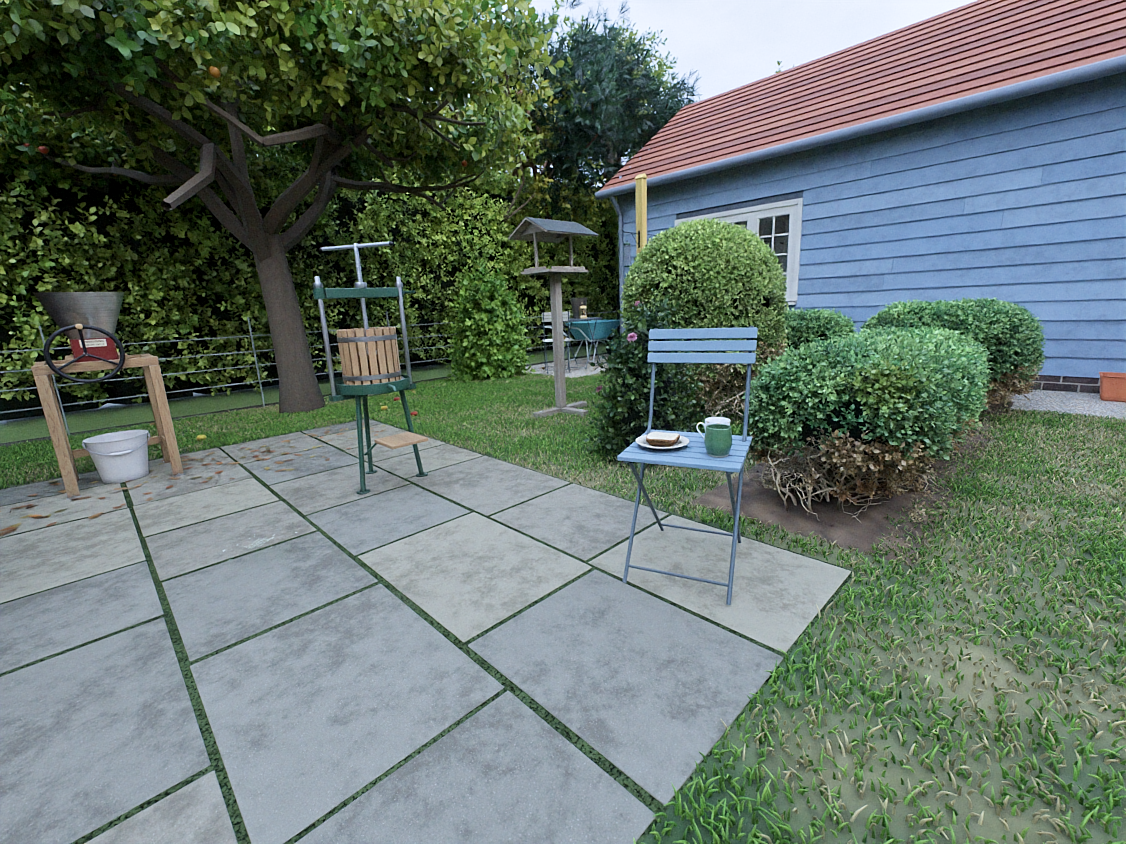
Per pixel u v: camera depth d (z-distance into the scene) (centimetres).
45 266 503.1
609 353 858.8
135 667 140.4
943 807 93.2
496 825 93.2
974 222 456.2
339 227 731.2
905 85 503.5
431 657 138.5
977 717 112.1
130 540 222.0
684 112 814.9
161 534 226.6
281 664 138.6
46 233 493.1
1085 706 114.0
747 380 172.4
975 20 534.1
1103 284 408.0
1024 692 118.4
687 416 294.5
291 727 117.4
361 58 320.6
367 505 249.2
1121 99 384.2
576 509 232.8
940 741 106.6
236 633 153.2
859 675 125.5
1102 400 395.5
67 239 513.0
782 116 599.6
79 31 278.3
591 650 138.2
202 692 129.8
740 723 112.1
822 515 212.7
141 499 272.5
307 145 535.5
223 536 221.5
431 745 110.8
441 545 203.4
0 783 107.1
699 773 101.6
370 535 215.6
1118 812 91.4
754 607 154.2
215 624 158.2
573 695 122.8
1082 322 420.2
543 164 1289.8
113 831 95.8
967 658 129.8
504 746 109.6
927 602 153.3
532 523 220.0
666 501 237.7
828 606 150.7
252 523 233.9
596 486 257.1
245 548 209.0
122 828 96.2
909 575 163.6
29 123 437.3
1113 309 406.3
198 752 112.0
